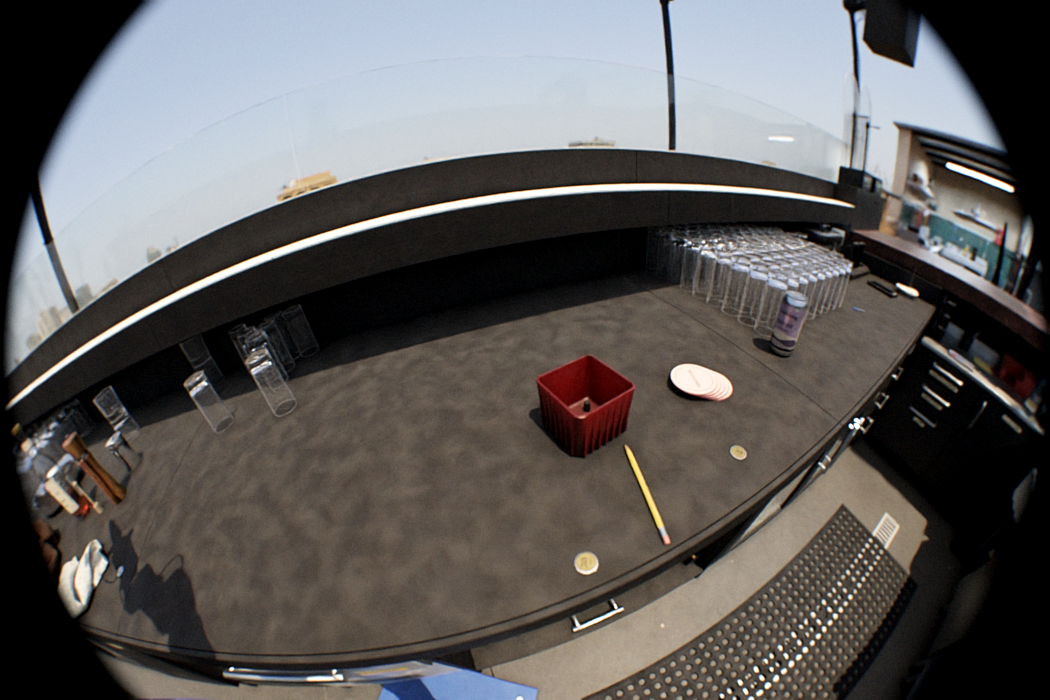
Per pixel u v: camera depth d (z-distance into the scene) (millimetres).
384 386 676
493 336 815
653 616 884
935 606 402
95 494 334
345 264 593
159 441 530
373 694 671
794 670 550
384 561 349
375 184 651
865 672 401
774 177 1002
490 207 638
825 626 629
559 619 315
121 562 233
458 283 965
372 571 335
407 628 276
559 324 837
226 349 777
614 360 681
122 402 643
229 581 285
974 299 552
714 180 931
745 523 705
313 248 551
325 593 302
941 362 734
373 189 655
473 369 701
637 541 352
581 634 805
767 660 623
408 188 684
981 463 489
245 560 320
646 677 700
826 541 908
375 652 247
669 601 919
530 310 922
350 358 794
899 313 746
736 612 811
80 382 368
